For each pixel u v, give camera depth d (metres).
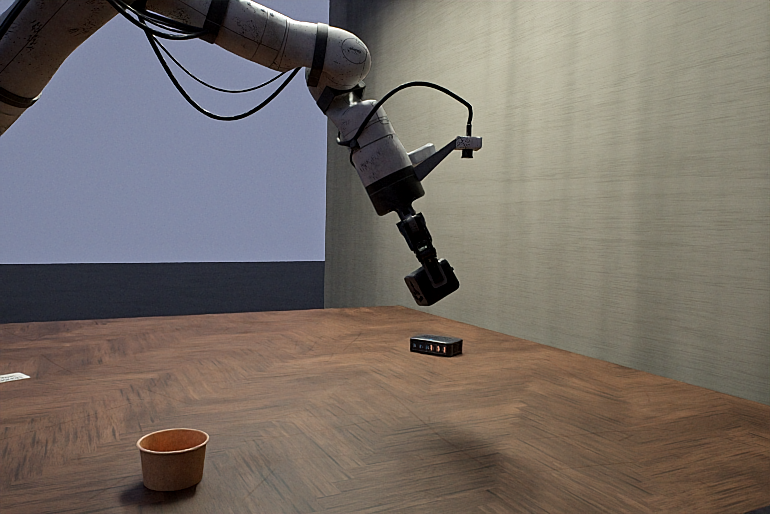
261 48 0.777
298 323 1.685
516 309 1.642
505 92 1.679
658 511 0.609
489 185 1.743
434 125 1.997
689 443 0.805
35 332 1.468
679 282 1.210
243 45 0.771
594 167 1.401
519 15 1.627
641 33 1.287
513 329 1.653
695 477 0.694
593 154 1.404
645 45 1.278
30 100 0.726
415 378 1.112
